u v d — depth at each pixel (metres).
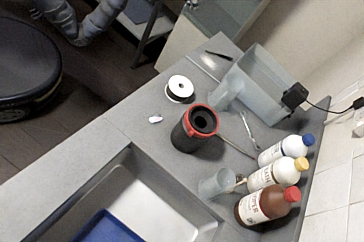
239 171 0.834
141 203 0.775
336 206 0.609
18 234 0.469
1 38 1.220
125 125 0.696
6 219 0.471
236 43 1.909
